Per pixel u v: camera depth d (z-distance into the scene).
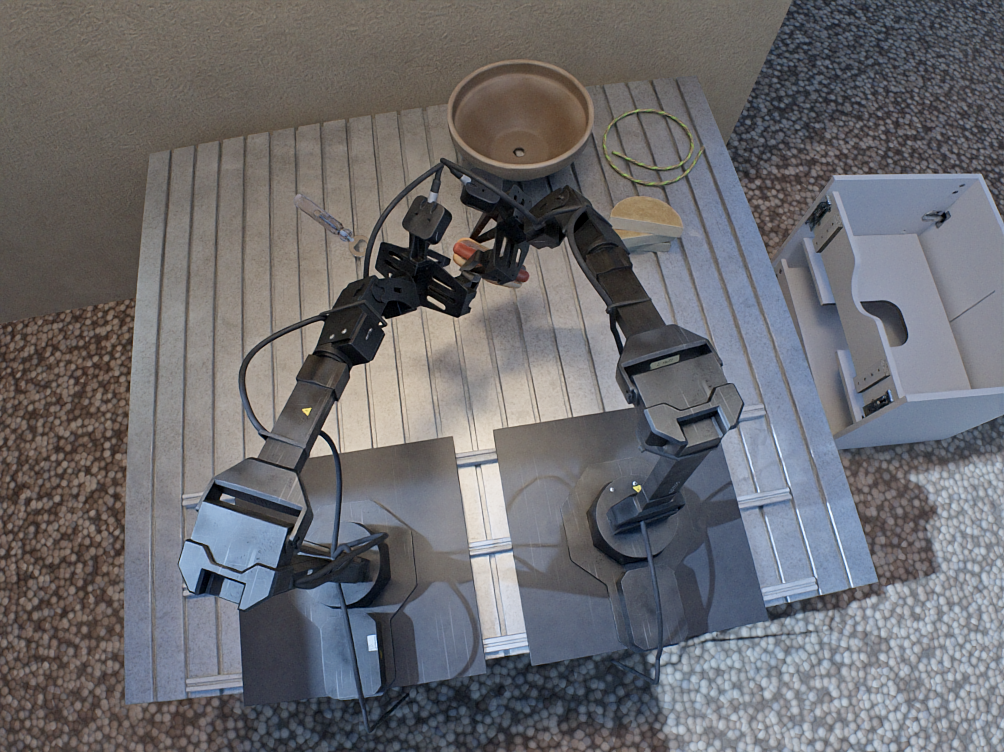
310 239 1.204
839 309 1.598
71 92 1.215
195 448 1.059
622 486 0.912
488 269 0.834
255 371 1.108
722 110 1.620
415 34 1.258
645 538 0.817
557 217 0.771
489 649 0.917
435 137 1.288
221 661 0.945
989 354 1.558
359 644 0.867
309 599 0.933
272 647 0.917
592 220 0.729
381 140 1.289
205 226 1.223
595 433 1.026
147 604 0.966
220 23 1.146
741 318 1.124
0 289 1.803
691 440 0.581
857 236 1.790
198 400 1.090
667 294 1.154
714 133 1.279
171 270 1.189
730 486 0.989
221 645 0.954
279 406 1.083
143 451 1.058
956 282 1.664
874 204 1.640
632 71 1.447
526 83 1.227
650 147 1.269
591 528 0.945
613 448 1.017
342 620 0.880
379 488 1.002
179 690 0.919
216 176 1.268
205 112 1.347
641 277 1.158
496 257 0.822
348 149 1.297
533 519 0.979
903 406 1.352
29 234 1.601
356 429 1.065
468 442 1.053
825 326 1.890
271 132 1.445
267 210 1.232
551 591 0.939
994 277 1.515
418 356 1.111
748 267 1.163
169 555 0.994
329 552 0.831
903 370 1.635
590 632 0.917
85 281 1.859
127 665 0.932
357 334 0.640
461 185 1.242
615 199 1.222
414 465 1.014
